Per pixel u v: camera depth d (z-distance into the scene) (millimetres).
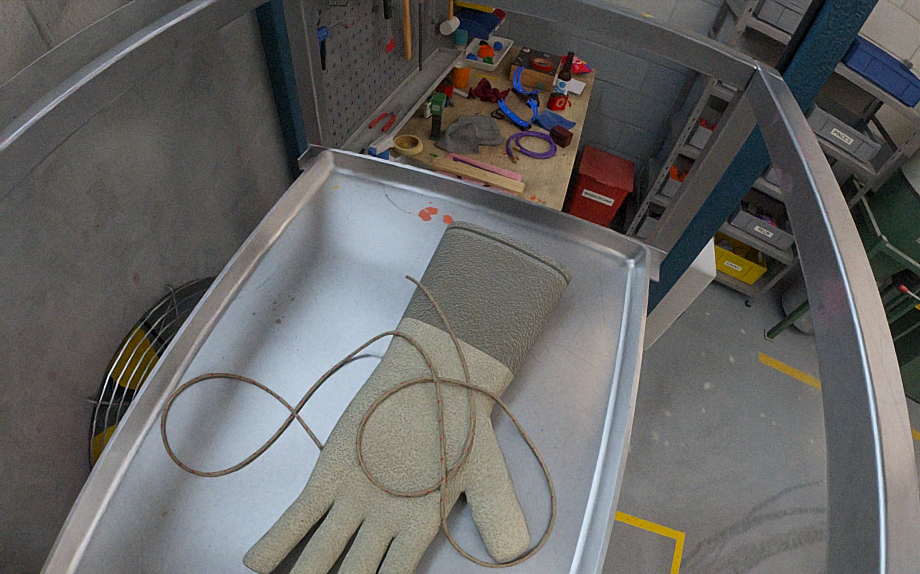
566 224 436
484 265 372
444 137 1375
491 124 1456
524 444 337
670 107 1910
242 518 300
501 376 336
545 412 350
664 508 1725
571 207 2343
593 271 424
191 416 334
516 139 1429
